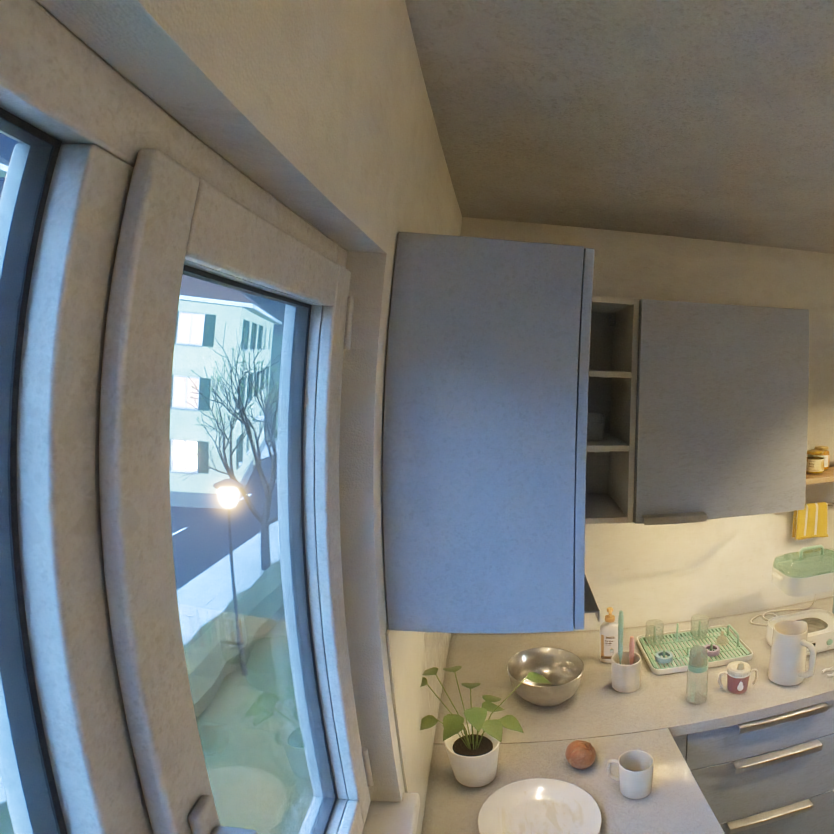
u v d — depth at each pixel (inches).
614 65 33.96
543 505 32.94
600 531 70.64
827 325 86.58
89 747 5.87
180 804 7.39
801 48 30.96
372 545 27.53
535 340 34.51
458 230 68.93
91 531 7.83
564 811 31.68
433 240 33.44
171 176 10.55
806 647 55.09
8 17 5.01
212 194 12.79
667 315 64.14
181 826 7.09
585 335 35.61
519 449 33.09
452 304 33.23
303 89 15.34
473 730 37.72
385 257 30.50
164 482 10.31
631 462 60.92
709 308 65.86
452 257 33.66
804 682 53.58
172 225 10.86
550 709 47.34
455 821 28.81
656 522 58.61
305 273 21.19
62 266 7.57
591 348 73.93
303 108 15.64
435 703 42.66
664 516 59.24
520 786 33.78
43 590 6.25
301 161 16.19
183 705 8.95
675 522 59.25
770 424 65.98
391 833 21.18
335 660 22.31
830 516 81.45
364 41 20.74
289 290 19.57
